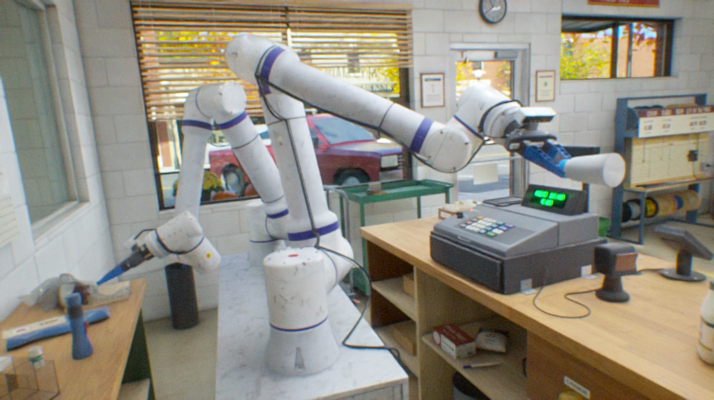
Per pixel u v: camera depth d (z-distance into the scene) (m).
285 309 1.072
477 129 1.059
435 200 4.224
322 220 1.240
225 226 3.551
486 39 4.164
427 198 4.189
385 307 2.318
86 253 2.495
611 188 5.048
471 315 1.883
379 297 2.296
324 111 1.014
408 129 0.985
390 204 4.057
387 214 4.062
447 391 1.898
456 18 4.018
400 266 2.314
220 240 3.553
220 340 1.292
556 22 4.426
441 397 1.891
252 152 1.650
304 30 3.512
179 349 2.960
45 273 1.798
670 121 4.604
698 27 5.168
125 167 3.229
